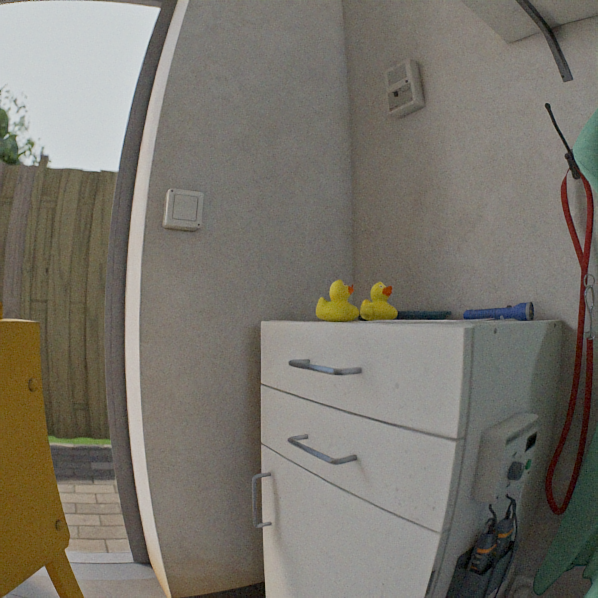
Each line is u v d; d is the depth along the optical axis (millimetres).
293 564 641
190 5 870
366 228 1080
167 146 846
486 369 412
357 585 478
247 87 968
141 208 883
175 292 849
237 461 900
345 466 540
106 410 2149
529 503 527
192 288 871
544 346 523
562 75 536
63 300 2050
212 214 905
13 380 343
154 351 814
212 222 904
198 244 884
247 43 972
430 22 841
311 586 582
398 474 449
